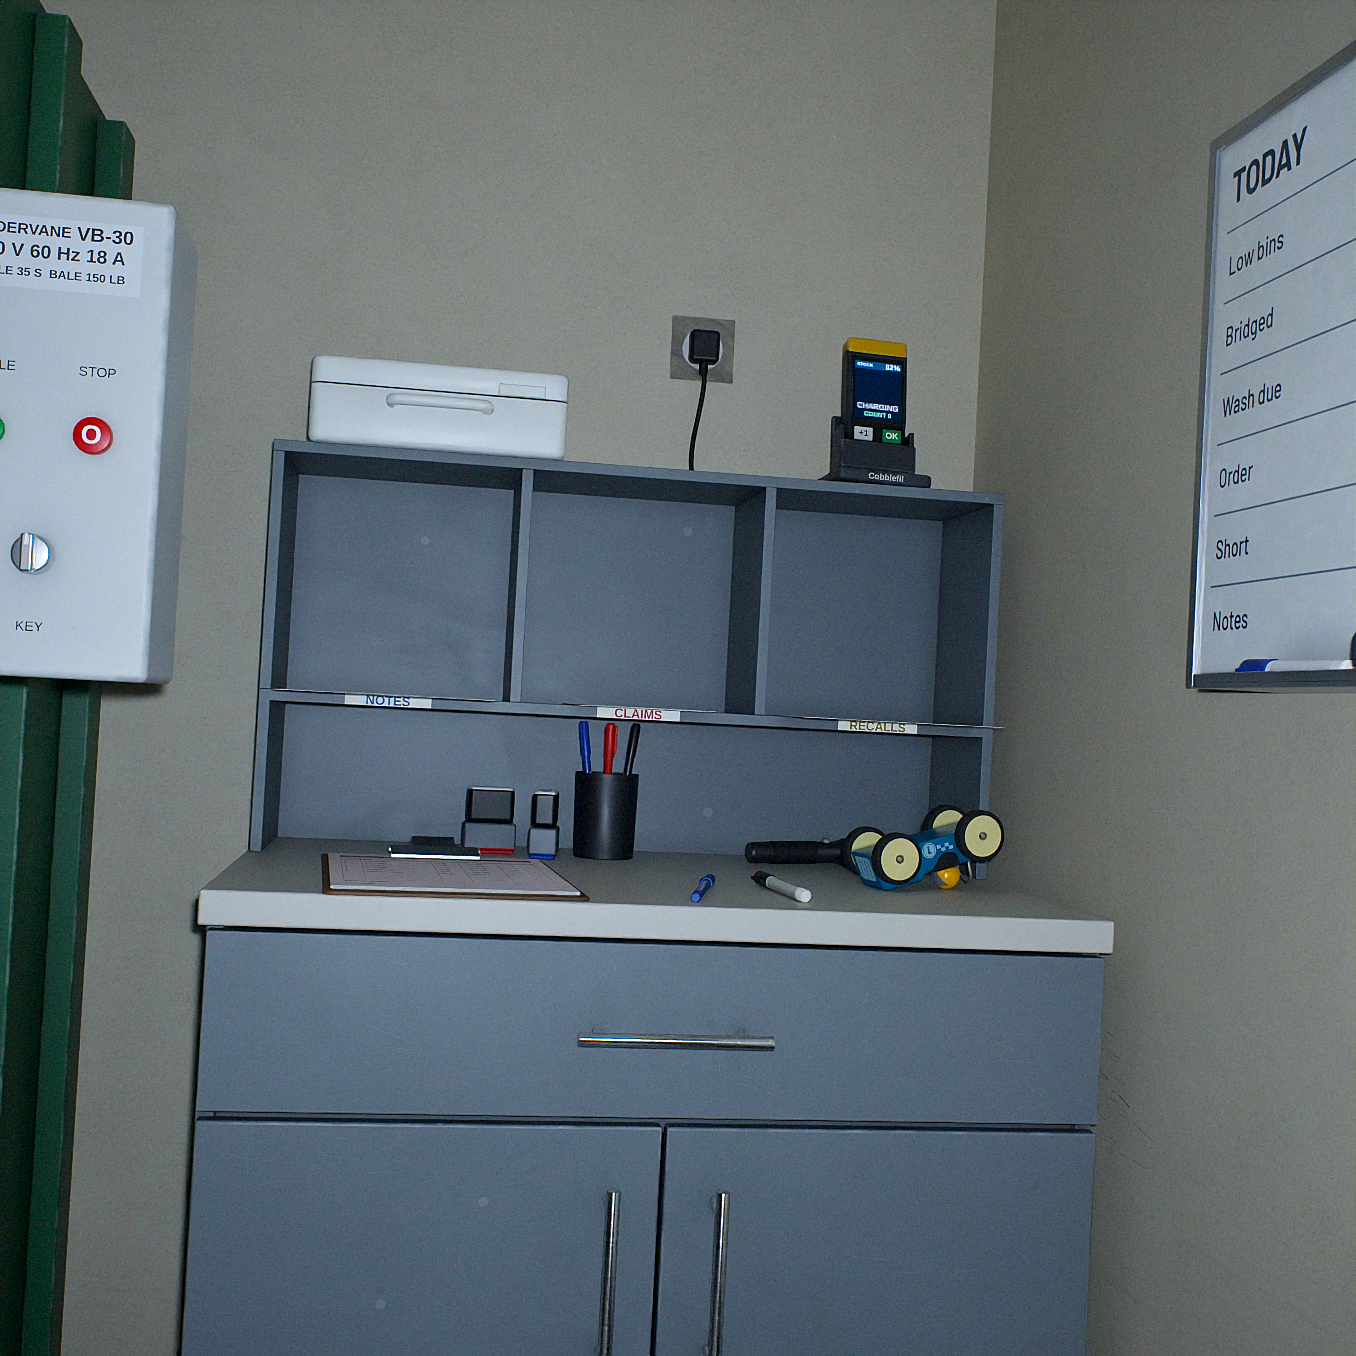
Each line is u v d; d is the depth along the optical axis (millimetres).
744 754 1927
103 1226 1823
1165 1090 1394
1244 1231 1251
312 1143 1345
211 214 1858
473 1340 1363
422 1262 1358
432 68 1899
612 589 1906
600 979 1384
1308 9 1259
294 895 1346
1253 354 1296
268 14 1871
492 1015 1369
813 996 1412
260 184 1867
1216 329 1361
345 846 1770
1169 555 1445
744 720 1742
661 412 1934
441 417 1683
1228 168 1356
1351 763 1142
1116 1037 1497
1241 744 1298
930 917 1429
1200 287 1414
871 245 1977
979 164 1999
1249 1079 1256
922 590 1963
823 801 1941
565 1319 1375
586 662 1900
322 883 1400
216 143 1860
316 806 1850
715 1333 1350
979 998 1435
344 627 1858
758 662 1745
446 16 1902
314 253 1875
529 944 1375
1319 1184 1152
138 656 1118
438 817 1871
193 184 1855
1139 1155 1437
